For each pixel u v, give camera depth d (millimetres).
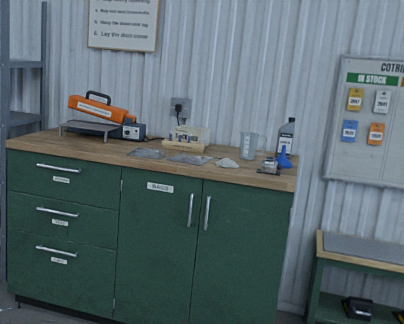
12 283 2450
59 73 2826
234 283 2052
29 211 2322
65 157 2195
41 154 2233
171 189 2056
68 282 2335
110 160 2110
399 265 2108
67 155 2175
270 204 1930
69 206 2242
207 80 2543
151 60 2615
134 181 2106
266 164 2001
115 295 2262
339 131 2352
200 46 2521
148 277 2183
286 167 2122
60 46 2788
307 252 2567
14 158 2287
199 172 1987
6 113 2512
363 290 2496
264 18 2387
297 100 2423
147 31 2567
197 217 2045
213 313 2114
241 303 2061
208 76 2537
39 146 2214
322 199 2484
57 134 2506
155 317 2215
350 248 2253
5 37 2413
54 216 2281
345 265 2180
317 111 2403
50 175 2241
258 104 2487
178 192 2049
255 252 1993
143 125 2484
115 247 2207
